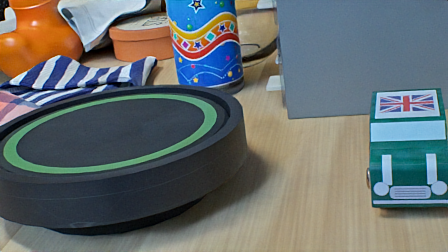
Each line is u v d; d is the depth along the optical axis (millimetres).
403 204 318
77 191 313
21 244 346
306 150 410
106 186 312
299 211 341
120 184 313
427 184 312
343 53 440
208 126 361
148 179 316
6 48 615
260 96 514
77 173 326
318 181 369
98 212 316
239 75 525
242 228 332
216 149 336
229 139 345
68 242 341
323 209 340
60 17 659
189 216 350
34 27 644
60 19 658
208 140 338
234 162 351
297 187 366
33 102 559
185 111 389
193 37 504
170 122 375
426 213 324
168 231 339
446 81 436
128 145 351
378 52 437
